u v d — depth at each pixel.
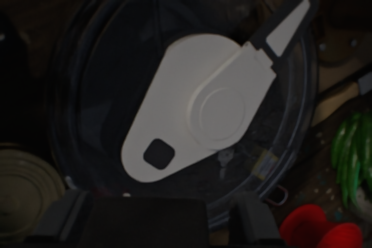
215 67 0.338
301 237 0.667
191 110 0.330
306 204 0.699
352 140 0.636
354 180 0.633
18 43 0.404
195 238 0.103
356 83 0.639
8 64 0.406
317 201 0.711
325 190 0.711
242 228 0.163
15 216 0.379
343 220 0.767
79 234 0.172
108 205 0.117
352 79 0.649
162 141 0.337
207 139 0.347
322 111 0.623
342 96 0.633
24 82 0.418
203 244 0.102
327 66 0.589
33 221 0.388
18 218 0.381
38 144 0.447
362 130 0.615
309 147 0.655
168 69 0.318
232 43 0.338
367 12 0.491
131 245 0.100
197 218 0.112
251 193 0.187
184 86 0.330
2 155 0.353
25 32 0.403
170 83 0.323
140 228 0.107
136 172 0.336
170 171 0.351
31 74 0.419
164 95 0.324
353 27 0.518
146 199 0.120
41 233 0.154
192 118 0.333
